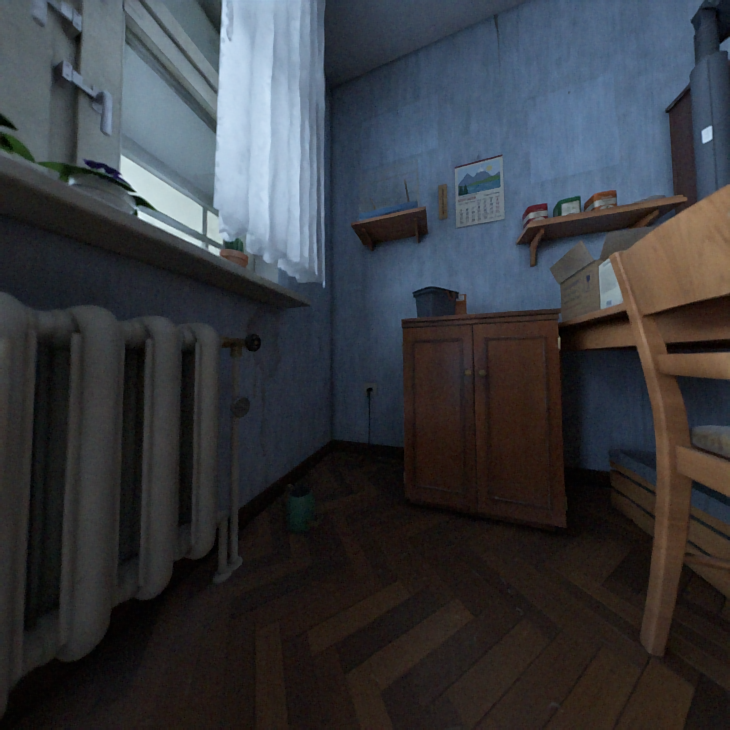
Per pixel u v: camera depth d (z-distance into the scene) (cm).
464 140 130.2
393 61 145.9
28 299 39.8
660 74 103.5
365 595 57.0
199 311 68.3
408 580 60.8
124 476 46.4
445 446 85.1
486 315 81.4
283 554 69.3
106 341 36.6
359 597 56.5
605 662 44.0
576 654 45.3
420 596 56.6
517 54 122.8
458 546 71.7
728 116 51.9
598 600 55.4
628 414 103.2
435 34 134.7
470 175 128.1
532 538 74.7
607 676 42.1
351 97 155.0
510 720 37.1
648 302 44.3
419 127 139.0
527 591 57.6
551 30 118.0
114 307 50.3
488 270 123.9
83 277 46.0
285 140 70.1
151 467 43.2
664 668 43.1
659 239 38.5
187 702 39.3
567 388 110.8
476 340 82.8
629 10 107.9
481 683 41.3
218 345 56.3
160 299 58.7
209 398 53.1
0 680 27.5
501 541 73.5
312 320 130.2
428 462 86.9
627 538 74.3
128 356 47.4
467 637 48.2
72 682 42.0
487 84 127.2
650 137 103.9
